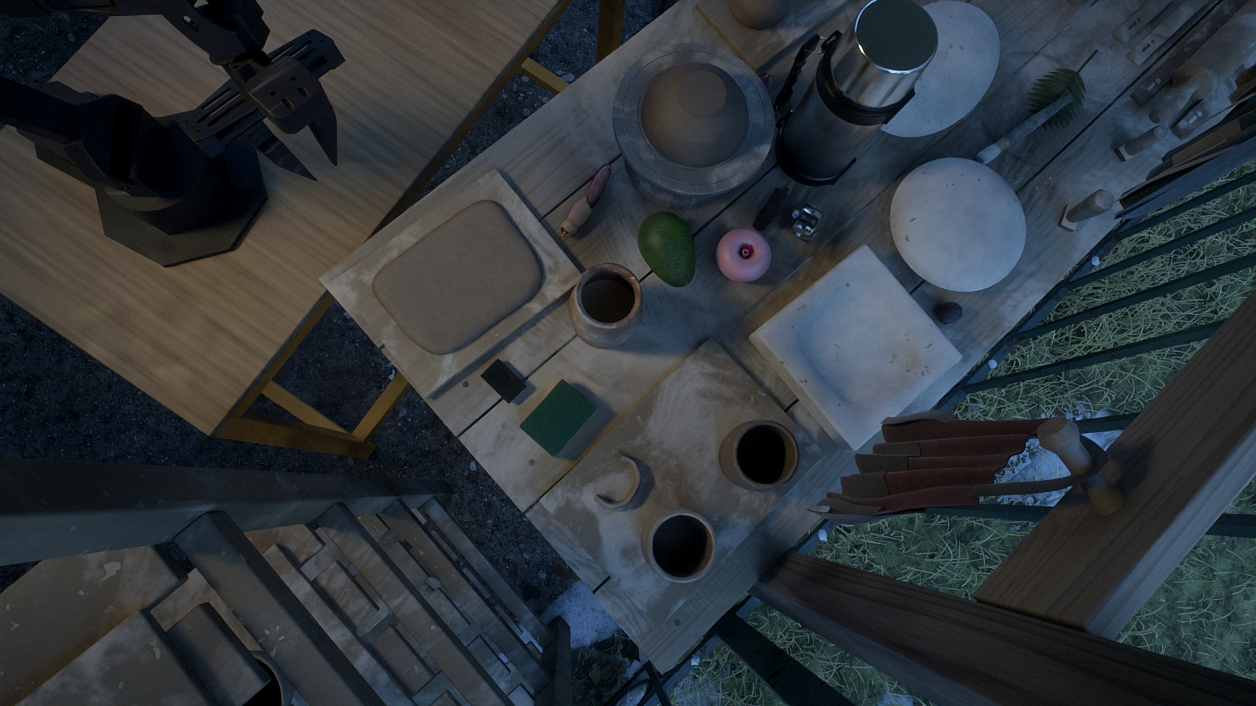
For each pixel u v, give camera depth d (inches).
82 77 41.31
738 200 41.50
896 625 23.14
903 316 39.43
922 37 31.17
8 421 67.55
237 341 39.54
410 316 37.92
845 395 39.01
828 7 43.66
